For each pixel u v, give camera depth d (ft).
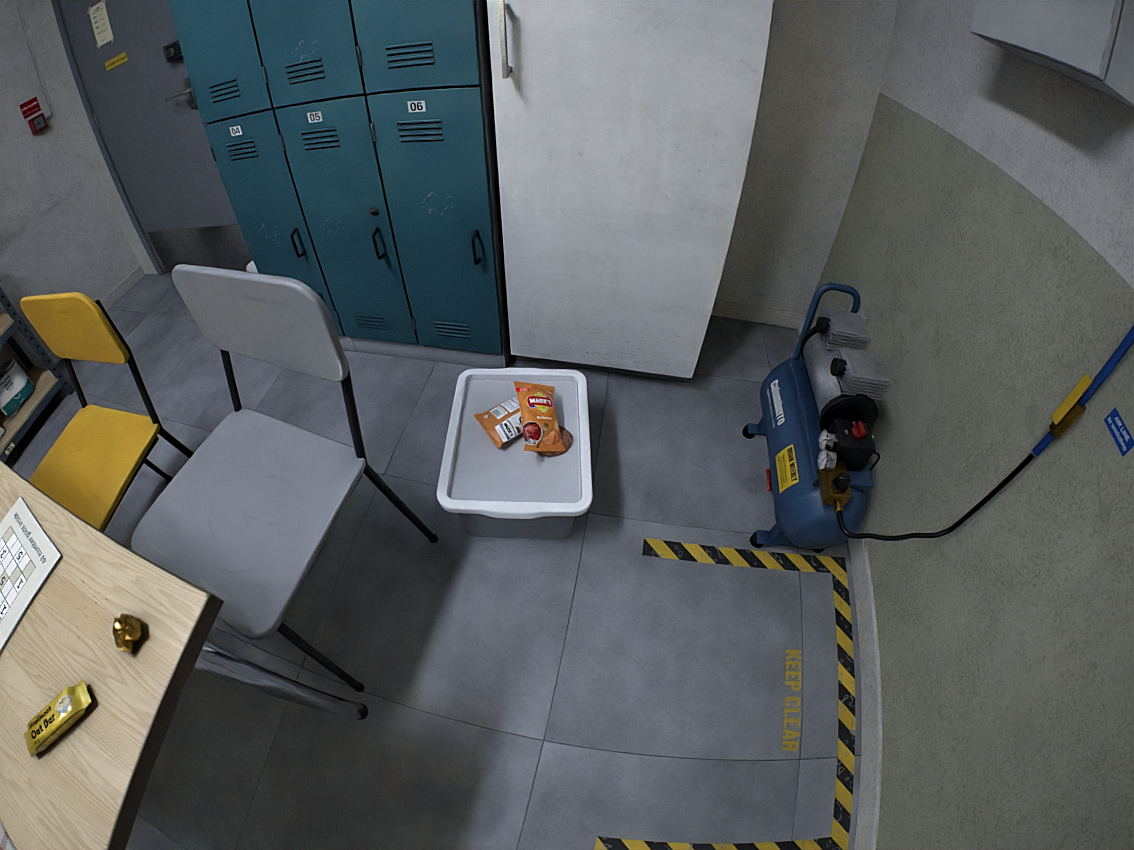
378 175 3.758
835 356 3.001
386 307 4.919
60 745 0.784
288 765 2.552
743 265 5.270
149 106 5.008
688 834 2.162
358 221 4.162
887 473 3.204
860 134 3.678
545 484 3.515
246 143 3.681
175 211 6.502
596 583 3.598
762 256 5.106
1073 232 1.281
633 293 4.166
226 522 2.408
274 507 2.485
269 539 2.341
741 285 5.478
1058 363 1.457
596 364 4.918
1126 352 0.970
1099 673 0.755
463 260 4.264
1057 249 1.425
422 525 3.619
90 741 0.828
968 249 2.282
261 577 2.181
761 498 4.017
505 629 3.370
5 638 0.975
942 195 2.538
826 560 3.501
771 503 3.970
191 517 2.422
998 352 1.988
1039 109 1.340
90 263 6.469
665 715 2.814
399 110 3.276
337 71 3.076
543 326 4.705
